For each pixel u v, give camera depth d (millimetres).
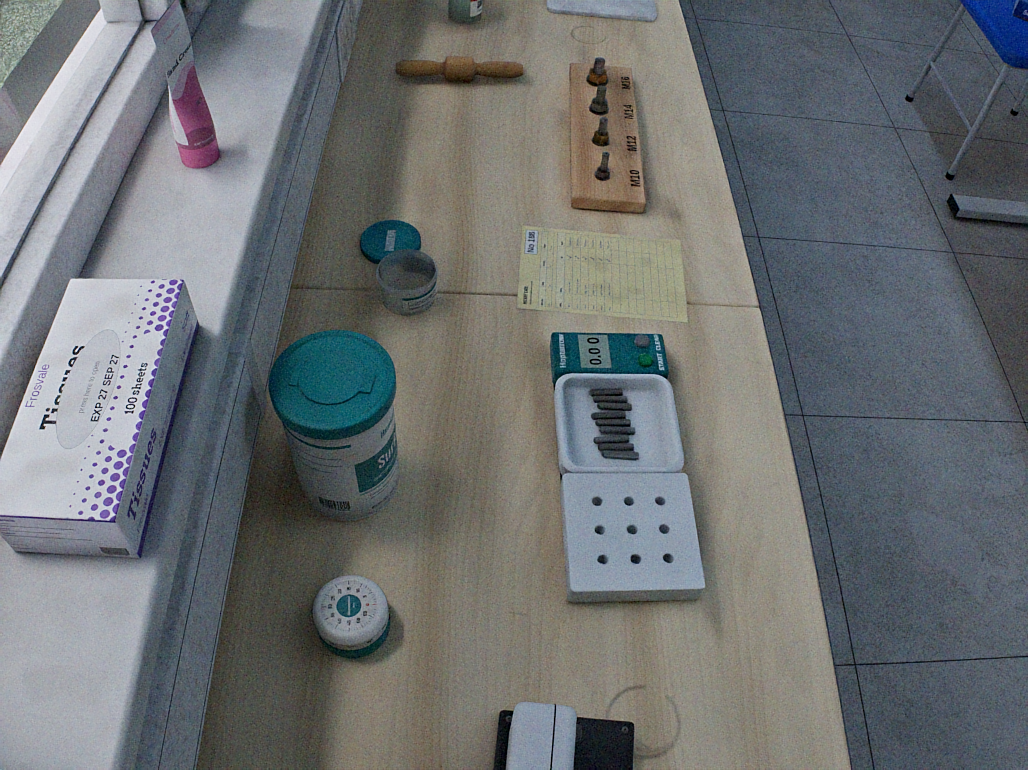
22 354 585
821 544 1742
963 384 2029
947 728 1506
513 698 755
